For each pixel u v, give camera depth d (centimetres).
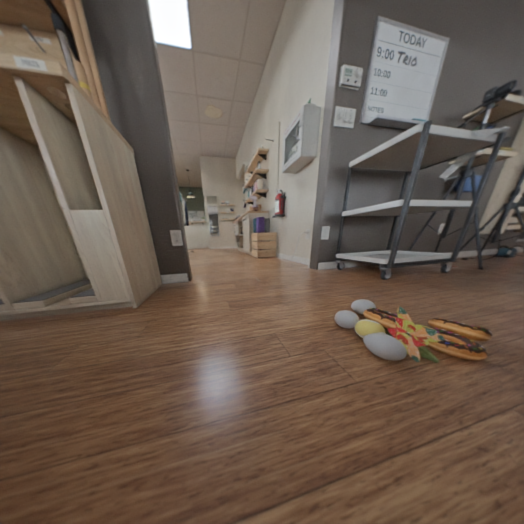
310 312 60.2
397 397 27.9
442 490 17.7
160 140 86.5
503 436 22.1
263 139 237.5
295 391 29.7
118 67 75.0
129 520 16.6
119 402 28.9
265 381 32.0
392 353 33.8
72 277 86.8
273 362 36.8
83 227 57.3
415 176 77.2
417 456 20.5
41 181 75.8
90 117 53.1
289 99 162.0
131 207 75.4
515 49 115.3
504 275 98.2
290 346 41.9
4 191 61.3
